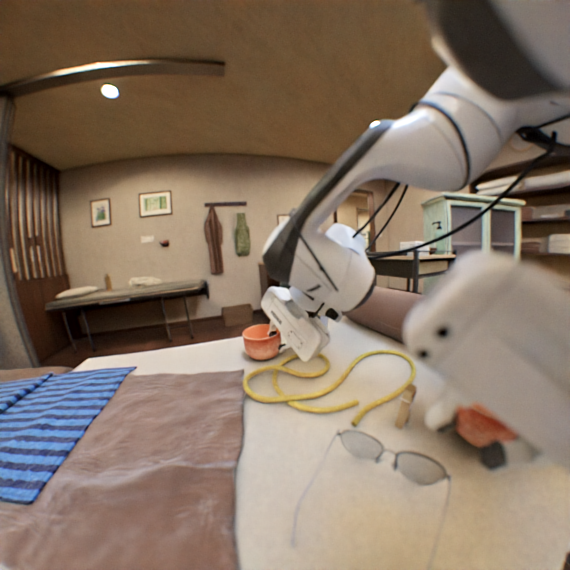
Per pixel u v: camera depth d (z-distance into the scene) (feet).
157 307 7.435
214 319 8.417
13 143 2.488
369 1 1.577
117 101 3.141
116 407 0.850
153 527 0.325
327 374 1.228
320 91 4.182
